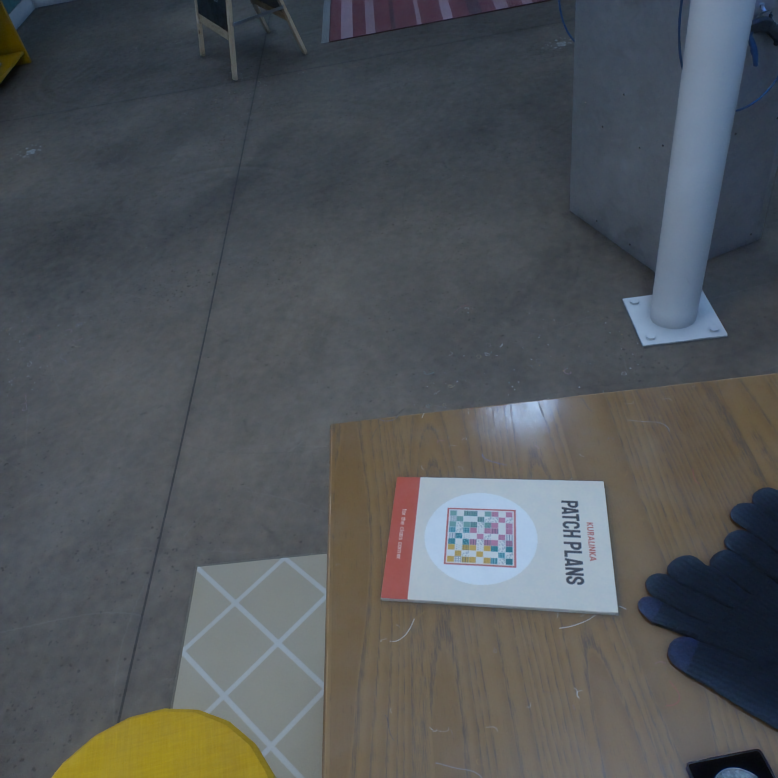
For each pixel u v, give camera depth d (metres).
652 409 0.835
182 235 2.773
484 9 3.823
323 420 1.955
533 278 2.223
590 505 0.754
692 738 0.594
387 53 3.660
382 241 2.511
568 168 2.622
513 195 2.564
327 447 1.884
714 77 1.484
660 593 0.673
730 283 2.053
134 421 2.085
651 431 0.814
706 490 0.750
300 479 1.824
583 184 2.302
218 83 3.774
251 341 2.250
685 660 0.628
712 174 1.636
